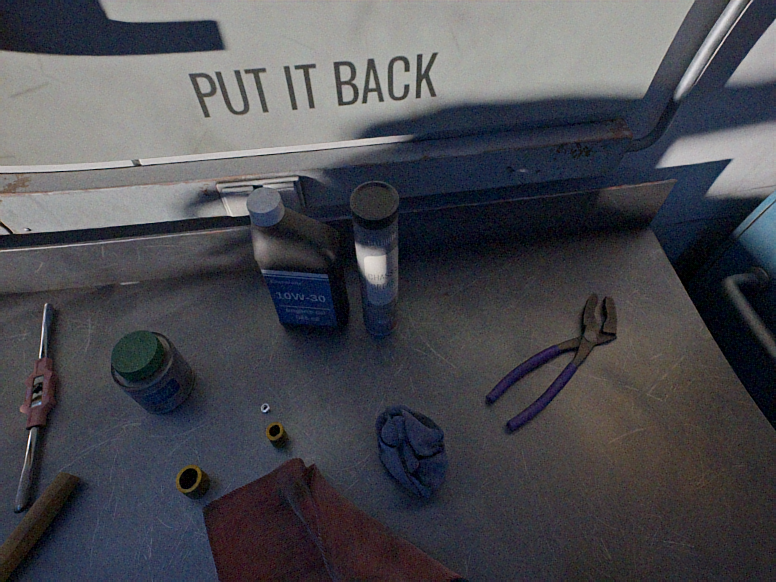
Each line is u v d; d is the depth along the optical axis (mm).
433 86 560
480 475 573
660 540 534
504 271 737
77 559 541
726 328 828
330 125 585
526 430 601
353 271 744
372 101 566
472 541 535
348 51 516
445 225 721
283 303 628
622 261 741
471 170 648
